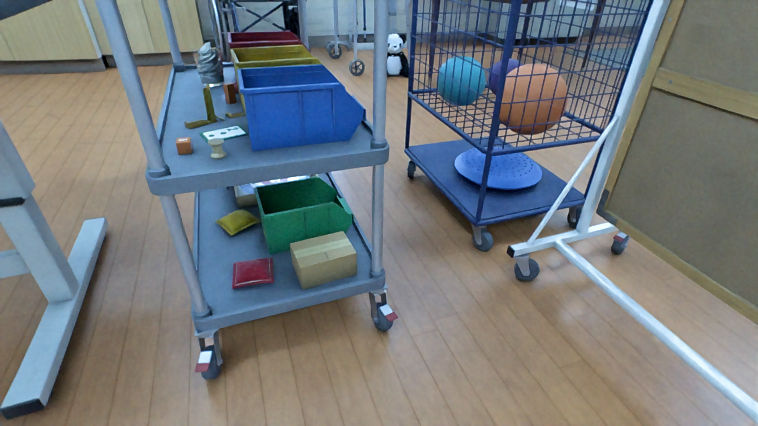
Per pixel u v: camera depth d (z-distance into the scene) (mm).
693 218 936
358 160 809
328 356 1006
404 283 1234
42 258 979
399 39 3070
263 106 778
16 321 1066
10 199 883
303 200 1212
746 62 794
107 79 2864
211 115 924
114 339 1026
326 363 989
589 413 904
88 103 2445
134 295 1153
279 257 1077
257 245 1116
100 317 1083
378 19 697
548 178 1572
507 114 1234
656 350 1055
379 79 752
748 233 839
